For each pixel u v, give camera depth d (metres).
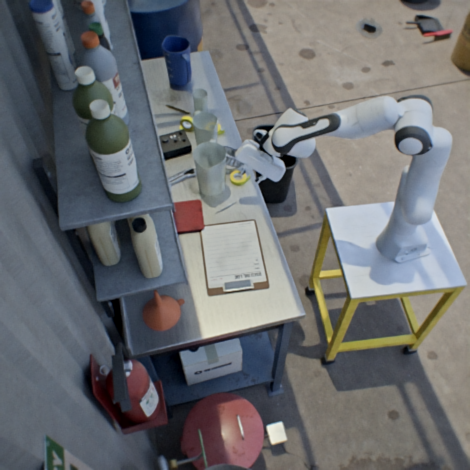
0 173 0.846
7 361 0.724
